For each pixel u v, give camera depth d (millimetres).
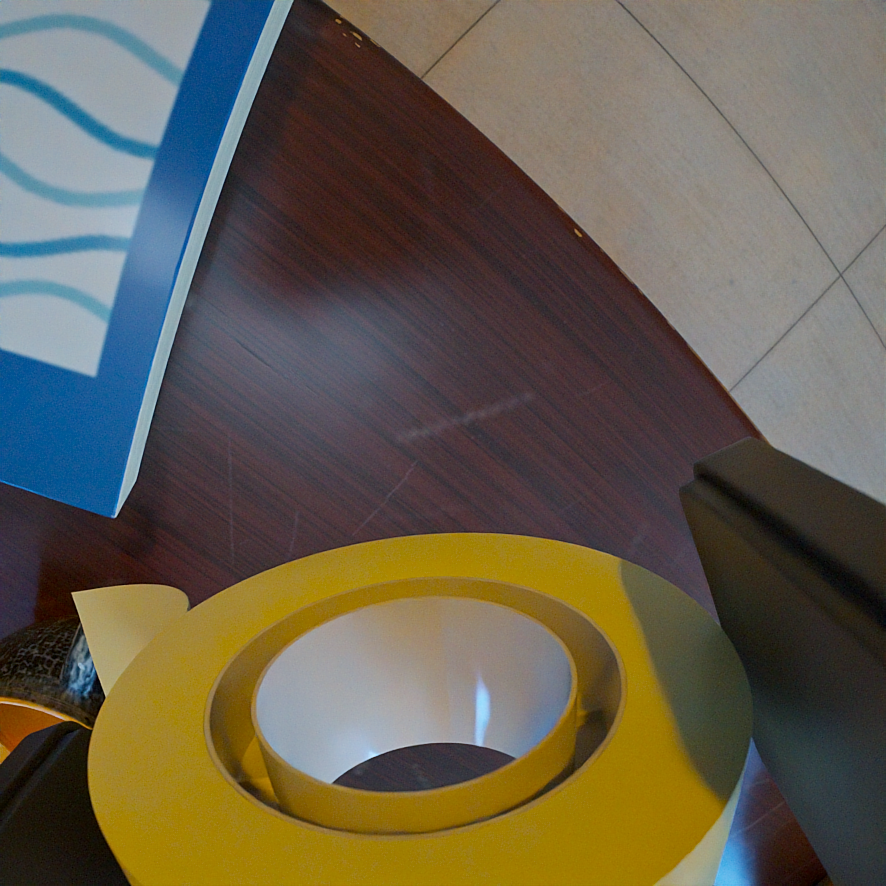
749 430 190
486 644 71
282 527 200
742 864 296
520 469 194
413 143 154
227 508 197
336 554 83
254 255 165
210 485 194
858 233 847
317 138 153
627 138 801
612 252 872
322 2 139
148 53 122
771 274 881
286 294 170
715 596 57
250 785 62
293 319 173
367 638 73
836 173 807
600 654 62
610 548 206
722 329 920
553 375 181
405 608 72
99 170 133
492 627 70
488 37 743
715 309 907
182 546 202
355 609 72
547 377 182
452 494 197
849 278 879
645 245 867
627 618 63
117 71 123
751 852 291
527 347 178
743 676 52
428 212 162
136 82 125
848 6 687
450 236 164
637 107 781
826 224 843
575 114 788
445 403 184
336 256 166
